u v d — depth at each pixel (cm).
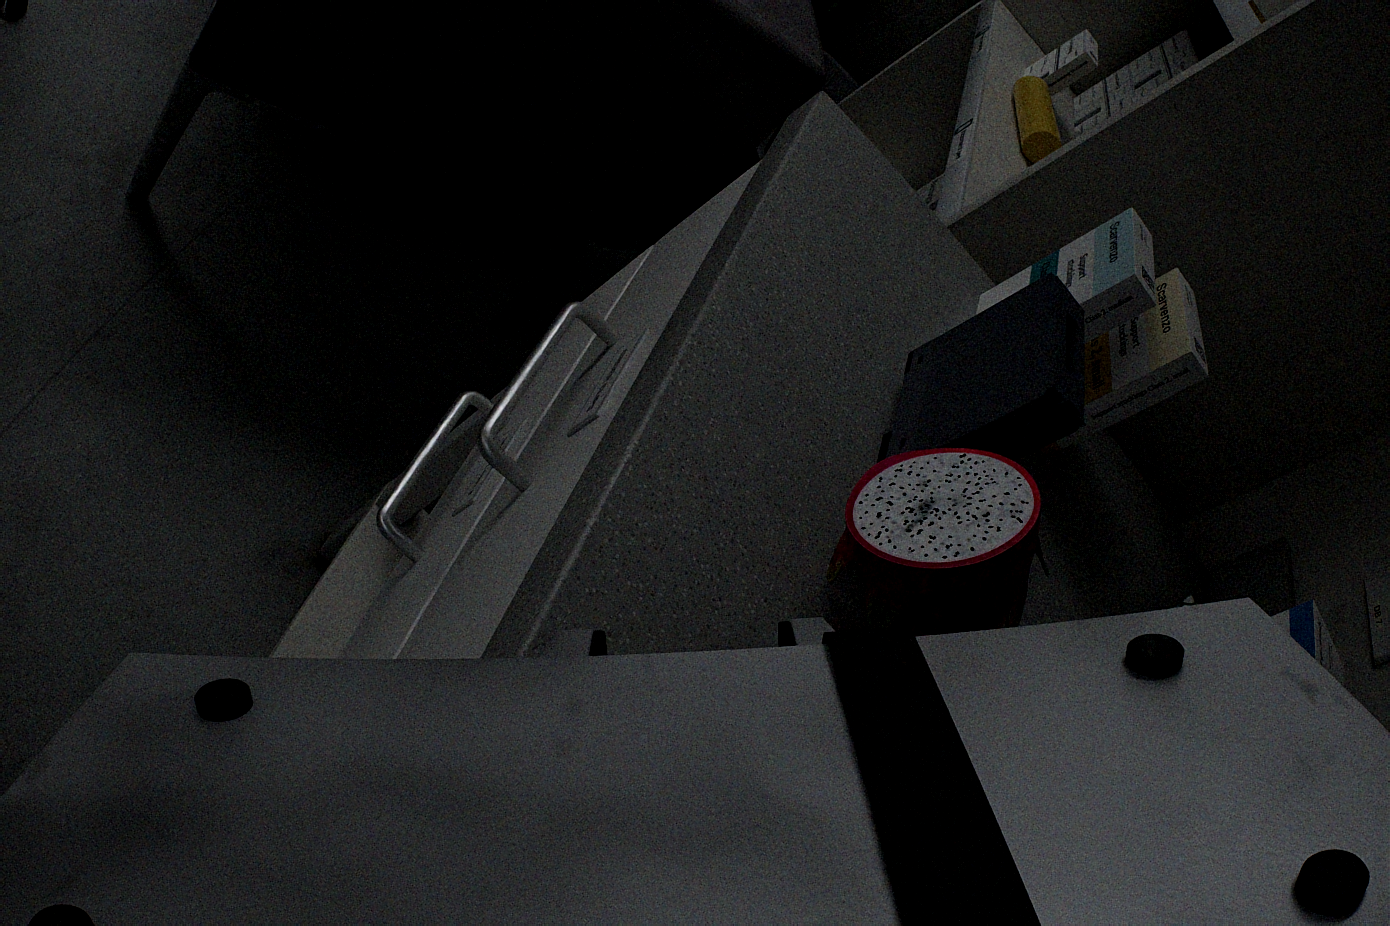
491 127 122.9
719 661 9.8
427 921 6.2
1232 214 75.4
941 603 42.3
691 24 110.2
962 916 5.9
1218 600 84.9
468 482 67.3
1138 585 75.3
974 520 44.0
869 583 45.5
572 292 182.2
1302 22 61.8
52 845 6.5
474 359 161.5
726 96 120.5
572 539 41.2
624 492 43.2
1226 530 92.5
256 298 138.2
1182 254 79.8
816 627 16.1
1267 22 64.2
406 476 64.0
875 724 8.3
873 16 270.7
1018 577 43.4
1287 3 74.7
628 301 69.2
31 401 108.7
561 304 179.2
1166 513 85.7
